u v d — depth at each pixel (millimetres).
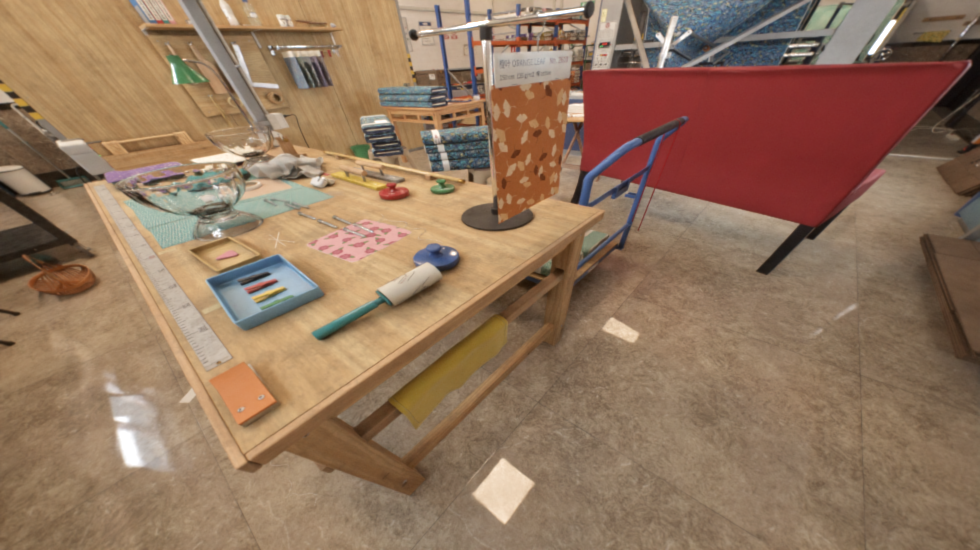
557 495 837
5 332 1524
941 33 4625
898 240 1791
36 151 3440
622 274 1657
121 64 2179
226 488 893
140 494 892
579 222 733
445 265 577
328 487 882
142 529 822
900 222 1963
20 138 3329
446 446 959
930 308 1335
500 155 525
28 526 841
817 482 830
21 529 836
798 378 1090
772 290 1486
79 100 2126
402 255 648
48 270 1861
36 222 1921
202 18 1282
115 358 1341
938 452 875
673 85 1431
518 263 599
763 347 1209
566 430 981
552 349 1256
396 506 835
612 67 4270
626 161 1924
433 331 460
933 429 926
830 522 760
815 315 1336
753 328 1293
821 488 819
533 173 629
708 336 1270
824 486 822
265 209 910
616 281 1608
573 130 3439
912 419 953
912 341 1196
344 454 501
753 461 880
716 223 2080
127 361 1323
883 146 1079
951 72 877
